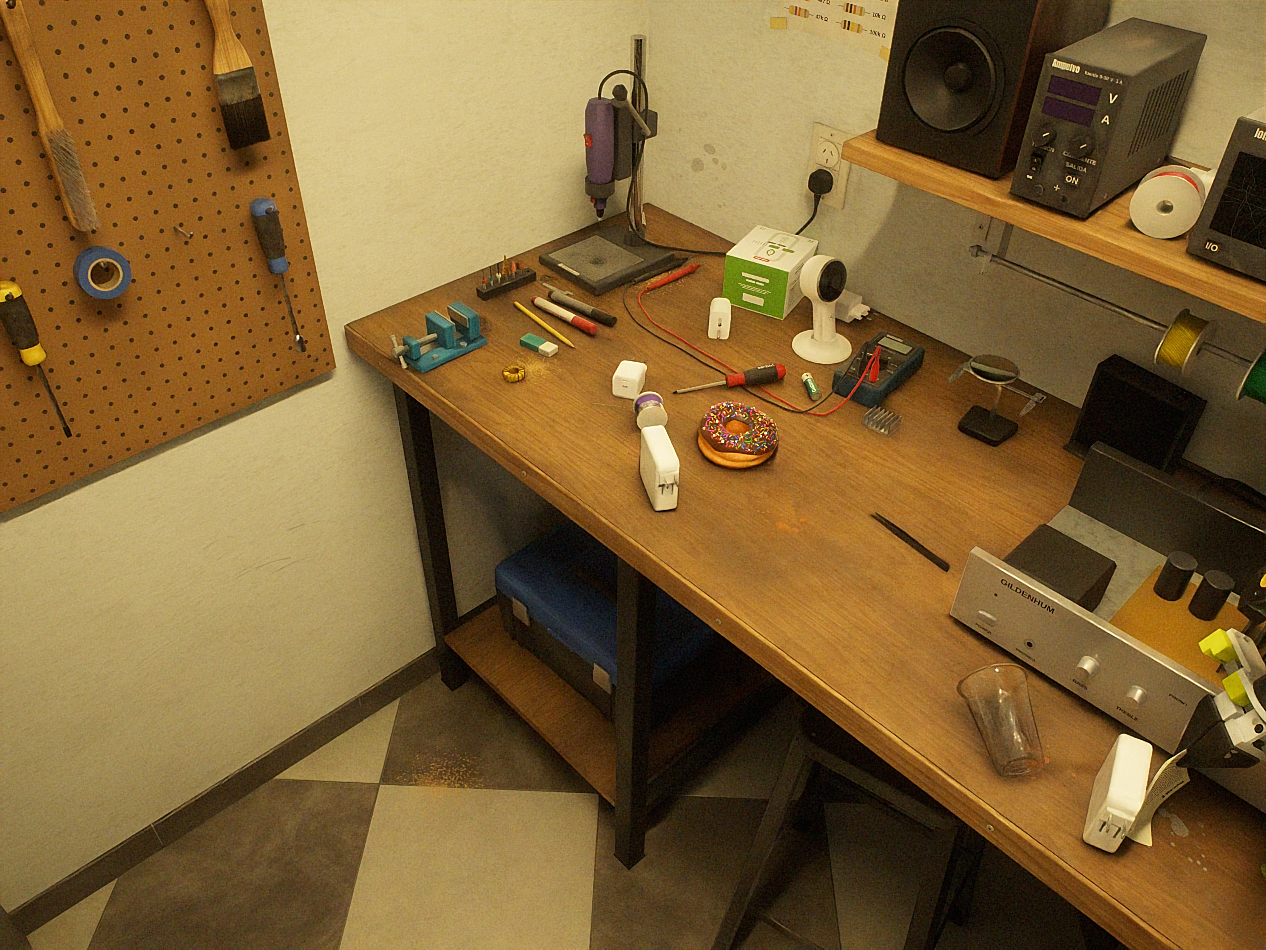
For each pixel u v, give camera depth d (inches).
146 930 68.69
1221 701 32.87
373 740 80.79
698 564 46.40
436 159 60.99
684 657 71.02
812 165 62.09
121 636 62.06
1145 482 45.19
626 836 70.11
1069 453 52.89
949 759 38.52
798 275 62.31
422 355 58.46
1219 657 33.96
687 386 57.16
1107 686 38.96
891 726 39.67
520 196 66.99
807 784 70.05
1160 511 45.28
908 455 52.63
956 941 68.74
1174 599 43.43
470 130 61.66
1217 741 32.26
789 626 43.59
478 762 79.34
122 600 60.83
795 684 42.55
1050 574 41.43
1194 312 49.06
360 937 68.59
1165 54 39.13
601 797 77.09
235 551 65.02
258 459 62.75
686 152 70.10
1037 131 39.88
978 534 48.10
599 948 68.23
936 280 59.47
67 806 65.58
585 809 76.29
